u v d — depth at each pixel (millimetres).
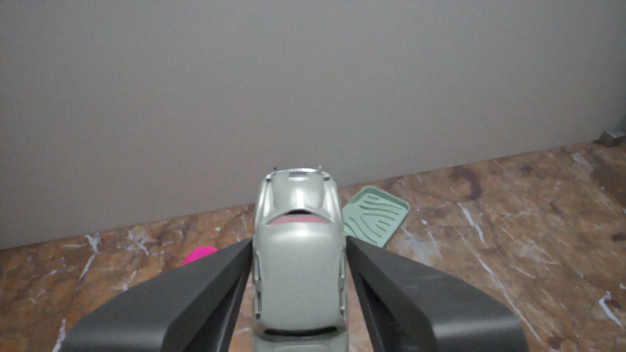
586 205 567
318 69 450
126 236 538
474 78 522
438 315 70
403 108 528
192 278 92
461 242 515
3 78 368
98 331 65
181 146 478
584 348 397
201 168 511
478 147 631
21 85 377
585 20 500
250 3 378
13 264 502
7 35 344
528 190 597
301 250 122
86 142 440
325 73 456
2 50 351
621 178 616
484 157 655
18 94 382
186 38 386
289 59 431
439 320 69
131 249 518
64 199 489
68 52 367
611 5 494
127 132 444
